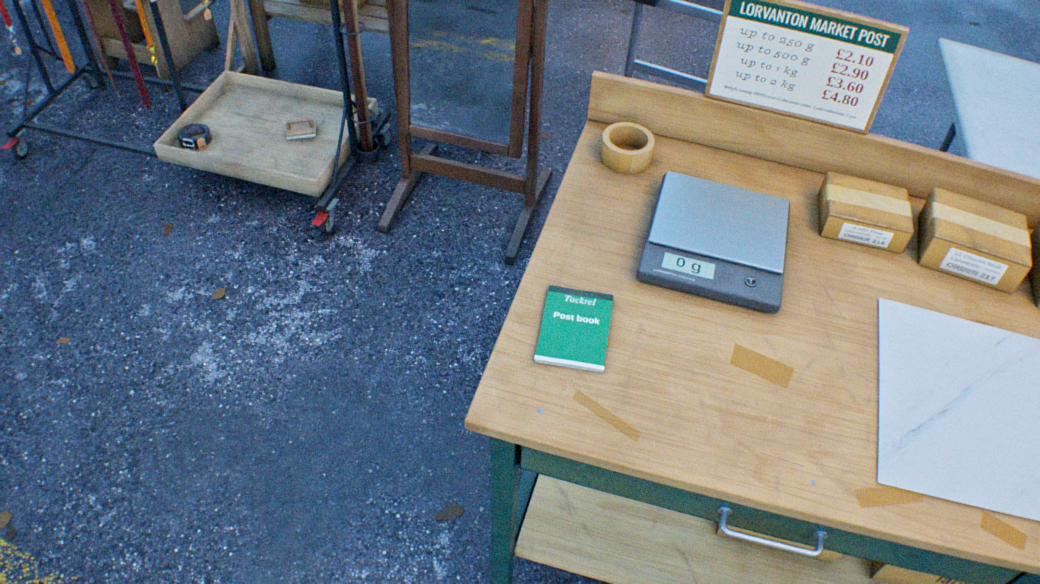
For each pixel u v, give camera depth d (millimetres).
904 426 1117
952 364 1196
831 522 1028
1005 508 1026
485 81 2179
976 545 993
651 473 1064
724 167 1497
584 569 1549
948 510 1029
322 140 2599
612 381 1159
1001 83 1968
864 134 1414
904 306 1275
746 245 1299
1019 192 1381
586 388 1149
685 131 1527
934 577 1459
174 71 2516
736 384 1163
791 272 1320
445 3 2052
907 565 1114
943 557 1070
